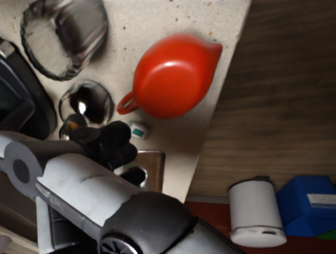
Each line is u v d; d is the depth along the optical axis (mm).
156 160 395
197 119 292
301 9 658
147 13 195
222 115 1069
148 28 206
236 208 1459
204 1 179
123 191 65
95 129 141
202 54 171
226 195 1769
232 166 1413
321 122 987
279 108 969
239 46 782
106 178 69
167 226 54
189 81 186
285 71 825
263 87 899
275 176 1410
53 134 394
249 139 1172
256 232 1250
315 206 1187
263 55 792
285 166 1304
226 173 1496
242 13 181
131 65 243
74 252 86
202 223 59
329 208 1162
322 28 687
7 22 229
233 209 1490
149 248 54
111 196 63
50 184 71
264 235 1230
